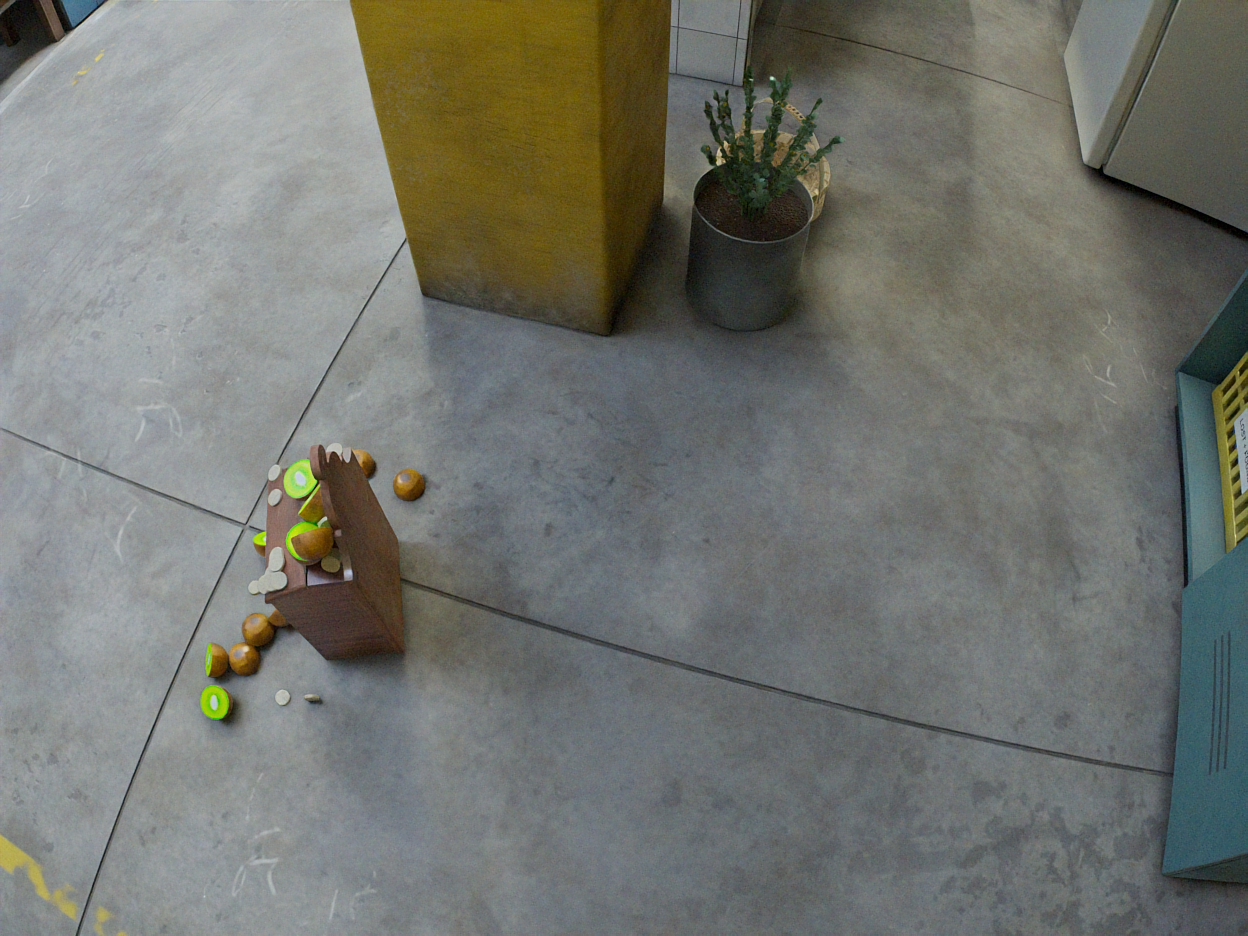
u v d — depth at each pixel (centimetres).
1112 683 126.2
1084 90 191.2
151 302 169.8
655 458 148.9
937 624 132.9
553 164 128.2
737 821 117.9
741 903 111.6
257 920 108.3
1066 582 136.0
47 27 235.5
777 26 221.0
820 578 137.4
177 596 135.2
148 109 209.8
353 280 170.8
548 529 142.2
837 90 204.8
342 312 166.4
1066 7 235.5
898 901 110.6
